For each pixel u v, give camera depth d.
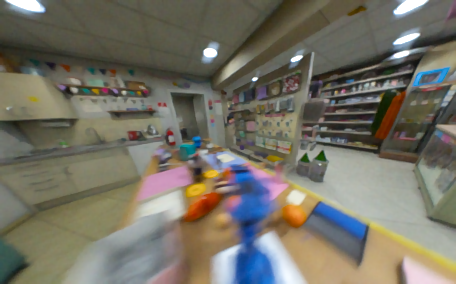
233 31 1.301
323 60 2.211
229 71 1.971
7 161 1.173
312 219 0.311
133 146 1.753
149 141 1.859
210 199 0.368
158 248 0.264
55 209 1.433
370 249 0.239
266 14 1.108
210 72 2.419
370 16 1.219
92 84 1.628
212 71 2.366
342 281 0.197
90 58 1.629
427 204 1.068
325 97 3.052
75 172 1.494
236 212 0.123
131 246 0.253
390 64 2.141
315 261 0.226
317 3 0.809
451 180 0.908
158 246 0.249
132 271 0.220
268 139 2.174
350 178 1.655
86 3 0.898
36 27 1.079
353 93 2.590
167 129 2.385
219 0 0.948
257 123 2.273
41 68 1.444
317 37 1.508
